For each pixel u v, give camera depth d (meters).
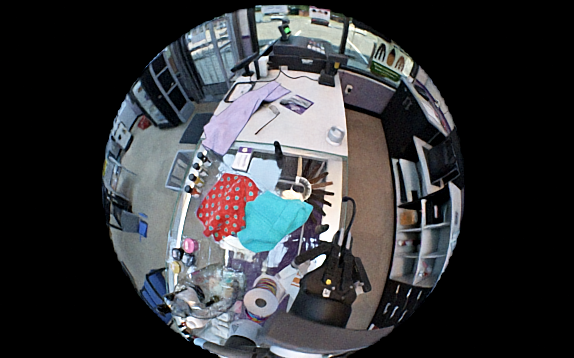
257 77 0.640
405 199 1.159
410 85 0.838
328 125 0.535
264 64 0.570
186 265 0.339
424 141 0.920
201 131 1.688
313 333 0.054
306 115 0.553
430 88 0.616
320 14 0.521
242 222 0.386
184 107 1.648
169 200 1.385
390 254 1.151
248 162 0.479
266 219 0.393
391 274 0.977
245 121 0.544
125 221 0.976
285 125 0.536
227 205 0.384
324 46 0.618
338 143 0.501
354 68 1.181
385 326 0.524
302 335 0.052
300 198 0.434
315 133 0.521
